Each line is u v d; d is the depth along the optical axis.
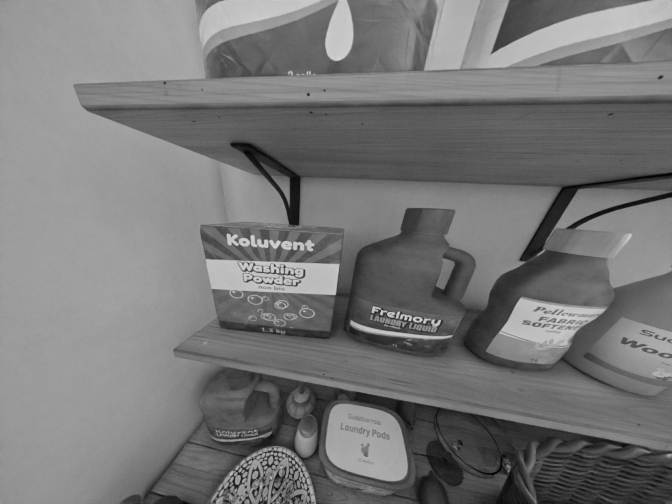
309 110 0.111
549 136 0.124
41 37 0.147
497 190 0.295
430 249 0.196
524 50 0.124
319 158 0.209
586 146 0.136
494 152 0.158
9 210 0.146
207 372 0.409
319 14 0.124
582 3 0.108
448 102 0.096
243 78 0.106
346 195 0.335
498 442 0.410
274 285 0.232
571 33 0.113
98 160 0.190
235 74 0.140
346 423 0.364
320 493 0.320
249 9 0.125
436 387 0.200
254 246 0.212
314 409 0.454
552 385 0.212
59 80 0.159
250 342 0.249
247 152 0.188
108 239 0.207
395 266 0.202
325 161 0.220
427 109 0.102
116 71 0.192
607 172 0.194
